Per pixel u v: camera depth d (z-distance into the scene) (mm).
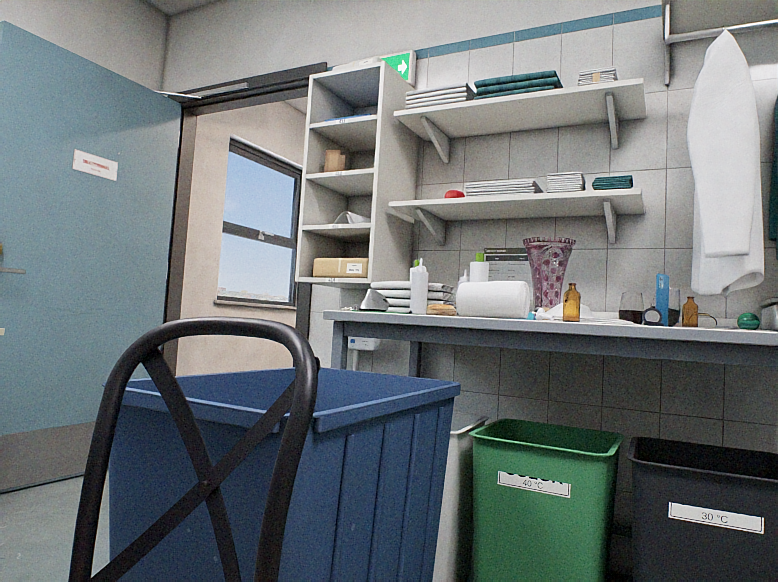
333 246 2510
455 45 2438
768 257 1834
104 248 2797
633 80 1776
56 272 2576
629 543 1955
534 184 1983
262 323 779
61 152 2582
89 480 749
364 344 2410
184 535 936
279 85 2892
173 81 3282
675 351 1344
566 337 1467
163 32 3321
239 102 3125
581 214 2094
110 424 775
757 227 1442
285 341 733
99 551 1894
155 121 3055
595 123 2133
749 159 1414
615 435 1714
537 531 1476
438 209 2159
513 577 1502
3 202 2357
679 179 1980
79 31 2845
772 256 1829
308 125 2323
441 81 2456
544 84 1933
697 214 1834
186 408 807
